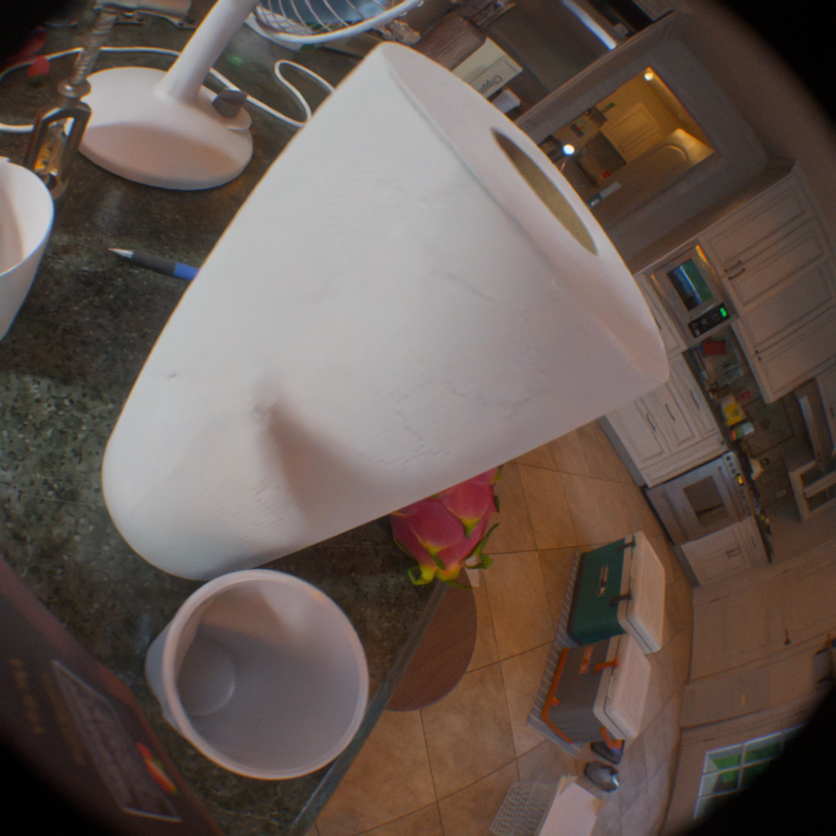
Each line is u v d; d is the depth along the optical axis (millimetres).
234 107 372
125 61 350
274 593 162
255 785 176
